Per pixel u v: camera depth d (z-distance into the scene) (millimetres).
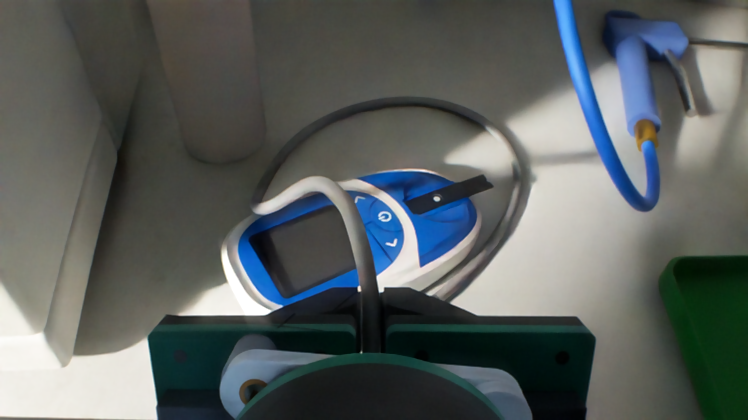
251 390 111
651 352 298
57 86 259
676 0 464
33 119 238
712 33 441
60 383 289
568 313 308
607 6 453
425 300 180
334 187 204
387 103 379
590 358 124
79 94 284
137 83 378
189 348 126
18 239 228
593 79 403
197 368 128
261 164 358
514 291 315
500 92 392
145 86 397
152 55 415
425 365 99
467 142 368
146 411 283
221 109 320
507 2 449
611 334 303
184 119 331
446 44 419
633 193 285
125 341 301
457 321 128
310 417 84
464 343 124
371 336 193
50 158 255
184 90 310
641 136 353
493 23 434
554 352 124
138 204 344
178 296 313
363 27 428
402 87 393
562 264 323
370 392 88
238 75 309
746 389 283
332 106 384
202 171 356
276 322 129
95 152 312
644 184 354
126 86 355
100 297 313
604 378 291
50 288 258
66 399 285
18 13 218
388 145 366
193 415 123
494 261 324
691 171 361
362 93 390
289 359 109
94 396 286
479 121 372
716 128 382
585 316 308
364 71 402
